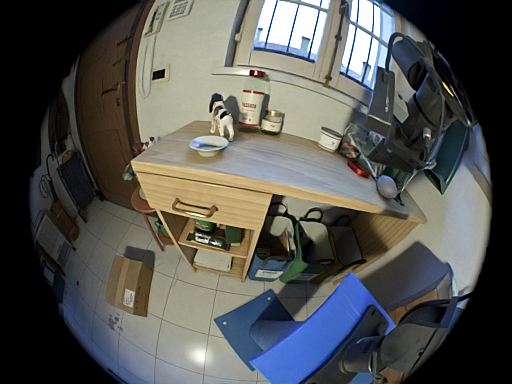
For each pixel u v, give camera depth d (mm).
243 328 587
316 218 884
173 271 758
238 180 258
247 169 273
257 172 271
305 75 408
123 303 368
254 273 723
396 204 312
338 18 158
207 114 499
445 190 216
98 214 812
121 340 229
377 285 506
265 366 88
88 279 378
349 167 411
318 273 688
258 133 464
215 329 557
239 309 674
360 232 754
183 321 540
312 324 137
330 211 833
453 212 165
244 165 283
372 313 136
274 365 89
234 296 740
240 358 435
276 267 651
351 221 870
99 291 387
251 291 784
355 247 752
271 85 414
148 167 244
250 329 559
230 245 546
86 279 363
